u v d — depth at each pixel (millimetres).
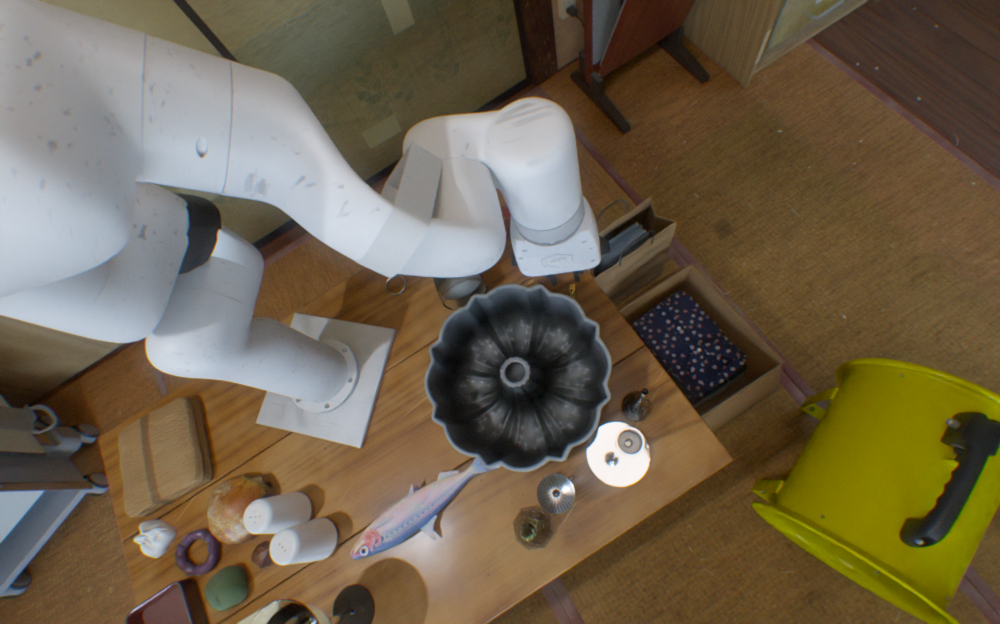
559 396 706
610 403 698
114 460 823
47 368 1669
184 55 267
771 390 1177
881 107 1514
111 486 808
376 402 767
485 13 1468
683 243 1493
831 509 900
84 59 235
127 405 1689
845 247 1397
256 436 787
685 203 1535
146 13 1064
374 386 767
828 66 1596
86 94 232
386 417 756
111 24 254
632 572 1235
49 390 1756
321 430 759
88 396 1732
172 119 259
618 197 1587
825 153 1501
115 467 818
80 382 1758
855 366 1065
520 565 652
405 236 326
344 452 751
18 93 209
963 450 832
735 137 1577
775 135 1553
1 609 1529
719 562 1206
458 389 731
